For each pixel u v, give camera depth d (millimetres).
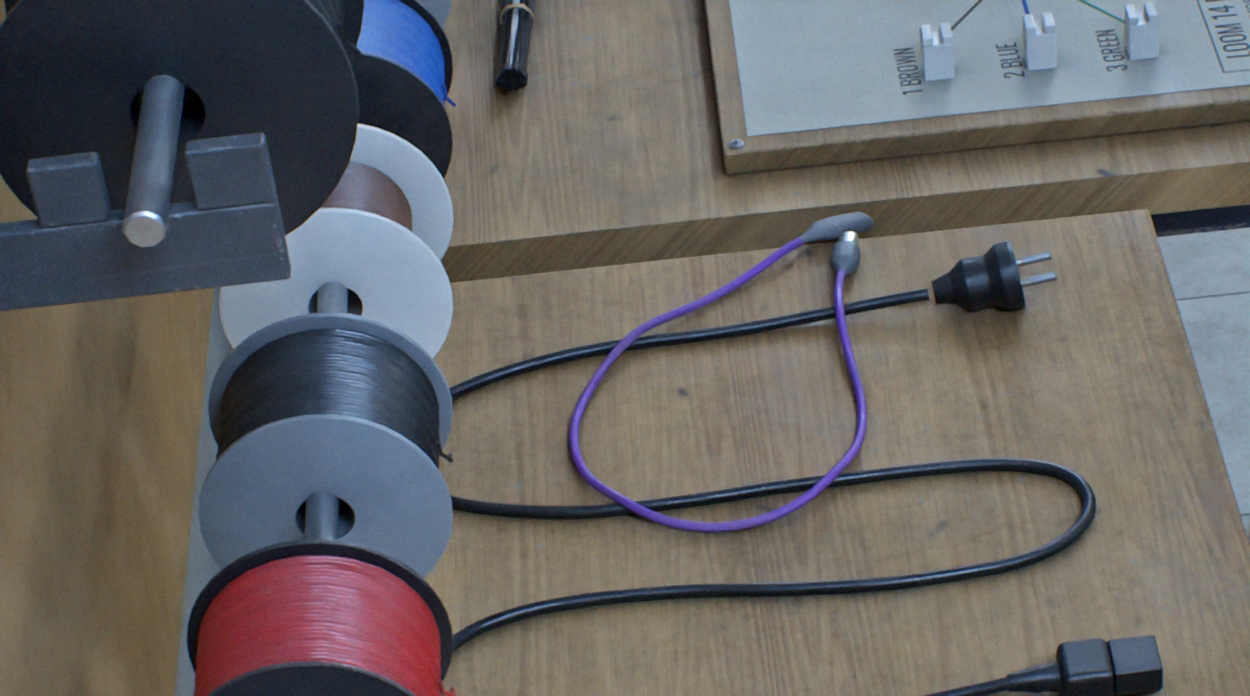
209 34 846
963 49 1935
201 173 812
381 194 1220
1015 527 1609
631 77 1977
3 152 864
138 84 854
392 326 1205
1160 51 1914
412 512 1102
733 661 1551
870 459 1663
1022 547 1596
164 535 1347
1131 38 1900
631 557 1619
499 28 2038
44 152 865
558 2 2057
